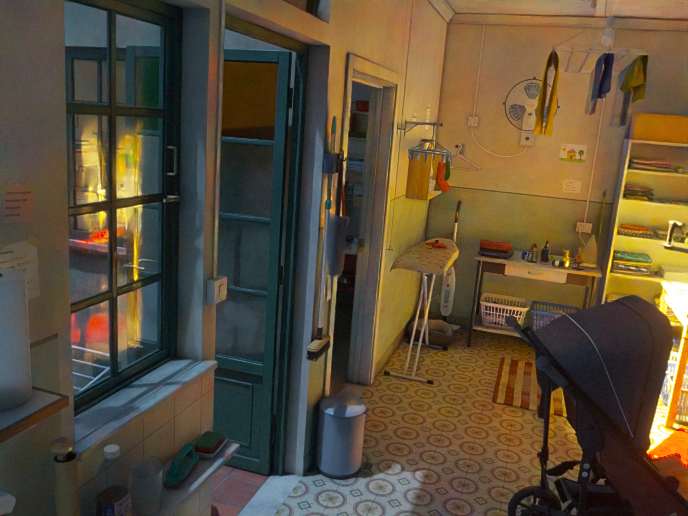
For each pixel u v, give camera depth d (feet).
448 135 17.553
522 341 17.563
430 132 16.801
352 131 18.278
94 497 4.916
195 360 6.325
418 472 10.477
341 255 9.106
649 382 6.800
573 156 16.555
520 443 11.718
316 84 8.769
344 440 9.935
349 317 18.564
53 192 4.059
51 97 3.925
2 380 3.190
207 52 5.643
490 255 16.195
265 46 9.035
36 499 4.285
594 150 16.356
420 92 14.822
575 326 7.298
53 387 4.307
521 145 16.949
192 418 6.298
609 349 6.819
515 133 16.942
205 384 6.468
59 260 4.199
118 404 5.260
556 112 16.492
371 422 12.127
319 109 8.824
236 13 6.404
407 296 16.905
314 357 9.526
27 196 3.851
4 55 3.536
